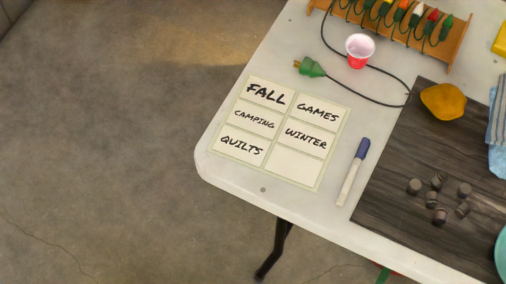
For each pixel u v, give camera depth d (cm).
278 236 149.9
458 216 106.6
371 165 112.2
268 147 113.8
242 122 116.0
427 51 120.7
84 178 192.7
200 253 182.0
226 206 188.4
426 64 121.6
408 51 123.0
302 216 108.1
